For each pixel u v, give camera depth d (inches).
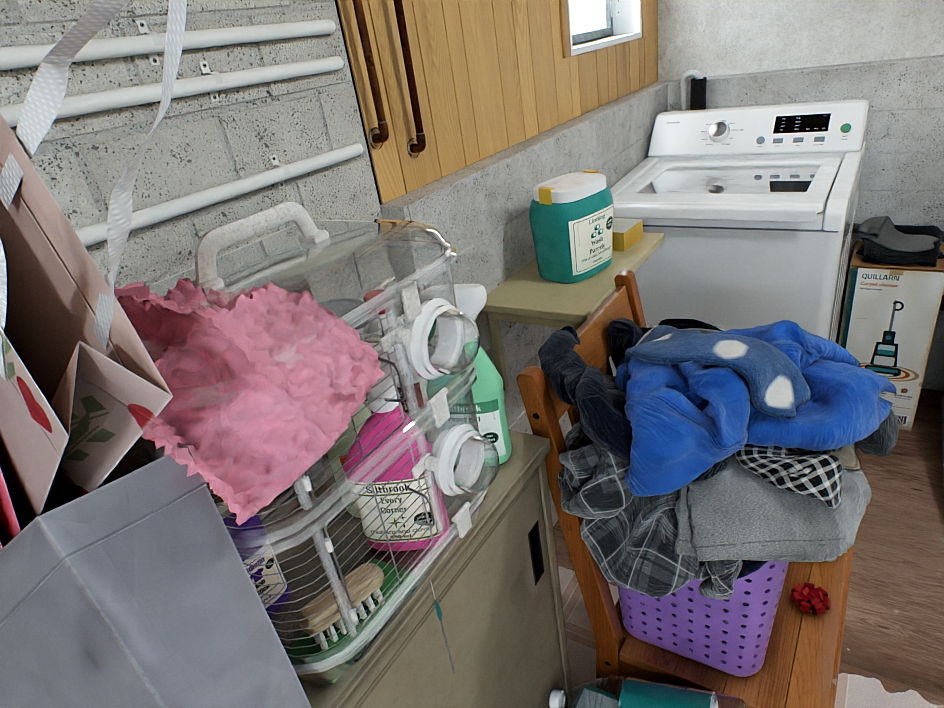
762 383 30.79
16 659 13.12
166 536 15.71
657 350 33.80
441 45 50.65
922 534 70.52
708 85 90.01
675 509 30.96
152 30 30.90
